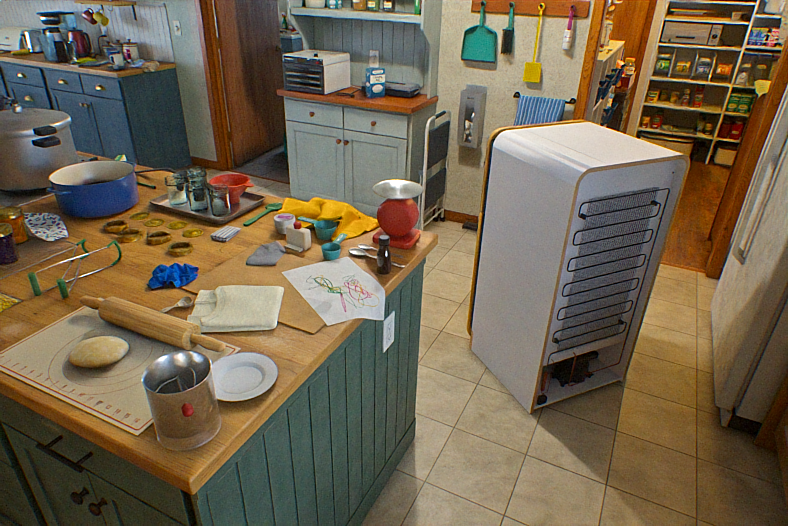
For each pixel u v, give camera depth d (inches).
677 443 86.23
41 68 182.67
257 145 208.37
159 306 53.20
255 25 193.10
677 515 74.70
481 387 96.76
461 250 144.06
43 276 57.72
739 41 205.89
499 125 142.26
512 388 94.72
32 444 49.30
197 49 177.01
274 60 208.71
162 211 73.58
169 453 37.27
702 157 217.66
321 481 57.49
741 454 84.54
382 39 146.22
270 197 78.95
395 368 70.27
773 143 84.59
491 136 87.36
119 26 187.72
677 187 80.73
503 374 96.66
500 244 89.98
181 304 53.35
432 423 88.79
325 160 152.25
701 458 83.65
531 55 131.29
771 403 83.64
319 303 53.95
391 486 77.79
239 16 183.65
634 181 77.96
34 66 183.91
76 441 44.17
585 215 75.74
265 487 46.97
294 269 59.90
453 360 103.29
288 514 52.27
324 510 60.13
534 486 78.36
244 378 43.95
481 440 85.82
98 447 42.63
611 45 156.07
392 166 143.22
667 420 90.65
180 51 180.63
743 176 121.36
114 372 44.36
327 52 148.74
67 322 50.34
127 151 180.10
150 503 42.71
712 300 114.57
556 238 76.60
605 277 84.50
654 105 215.11
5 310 51.95
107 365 44.57
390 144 140.55
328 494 60.07
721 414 90.33
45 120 76.21
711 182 196.65
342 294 55.54
